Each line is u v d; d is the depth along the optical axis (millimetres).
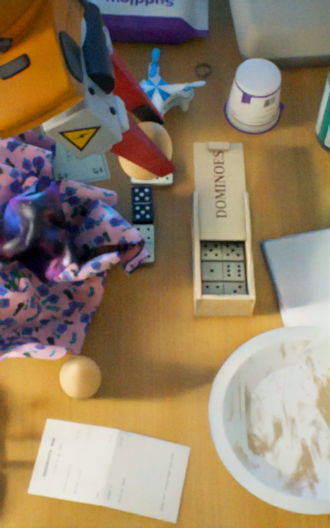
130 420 1147
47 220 1144
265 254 1248
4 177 1221
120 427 1143
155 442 1132
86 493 1099
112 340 1192
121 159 889
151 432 1142
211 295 1178
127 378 1171
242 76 1291
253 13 1331
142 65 1379
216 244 1232
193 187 1293
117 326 1200
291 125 1343
